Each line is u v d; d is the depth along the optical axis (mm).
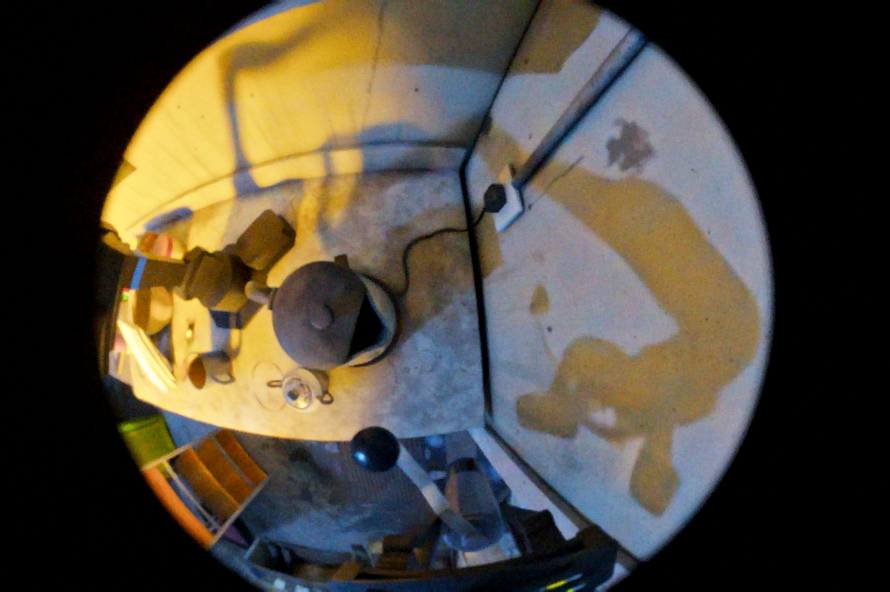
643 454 103
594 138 141
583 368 199
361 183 469
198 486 537
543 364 275
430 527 114
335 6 91
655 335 115
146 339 226
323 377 390
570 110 140
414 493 1186
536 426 282
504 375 398
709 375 64
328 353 212
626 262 142
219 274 323
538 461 264
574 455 192
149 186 212
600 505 127
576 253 204
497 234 392
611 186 141
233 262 341
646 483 87
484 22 141
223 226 408
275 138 313
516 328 349
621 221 140
